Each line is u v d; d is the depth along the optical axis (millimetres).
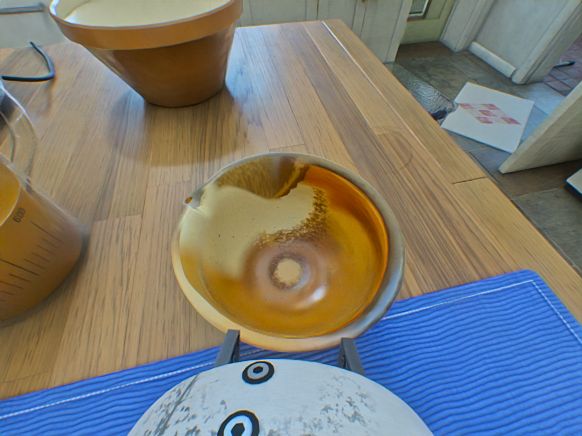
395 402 53
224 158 266
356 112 314
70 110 319
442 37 2537
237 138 285
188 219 137
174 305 178
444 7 2343
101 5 304
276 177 171
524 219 220
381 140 282
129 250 204
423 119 305
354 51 414
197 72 279
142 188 242
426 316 172
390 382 150
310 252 189
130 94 340
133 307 178
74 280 189
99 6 302
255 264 184
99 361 159
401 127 296
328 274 178
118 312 176
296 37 447
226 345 78
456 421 139
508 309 174
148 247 205
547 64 1993
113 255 201
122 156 269
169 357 160
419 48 2485
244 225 185
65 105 325
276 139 284
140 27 216
